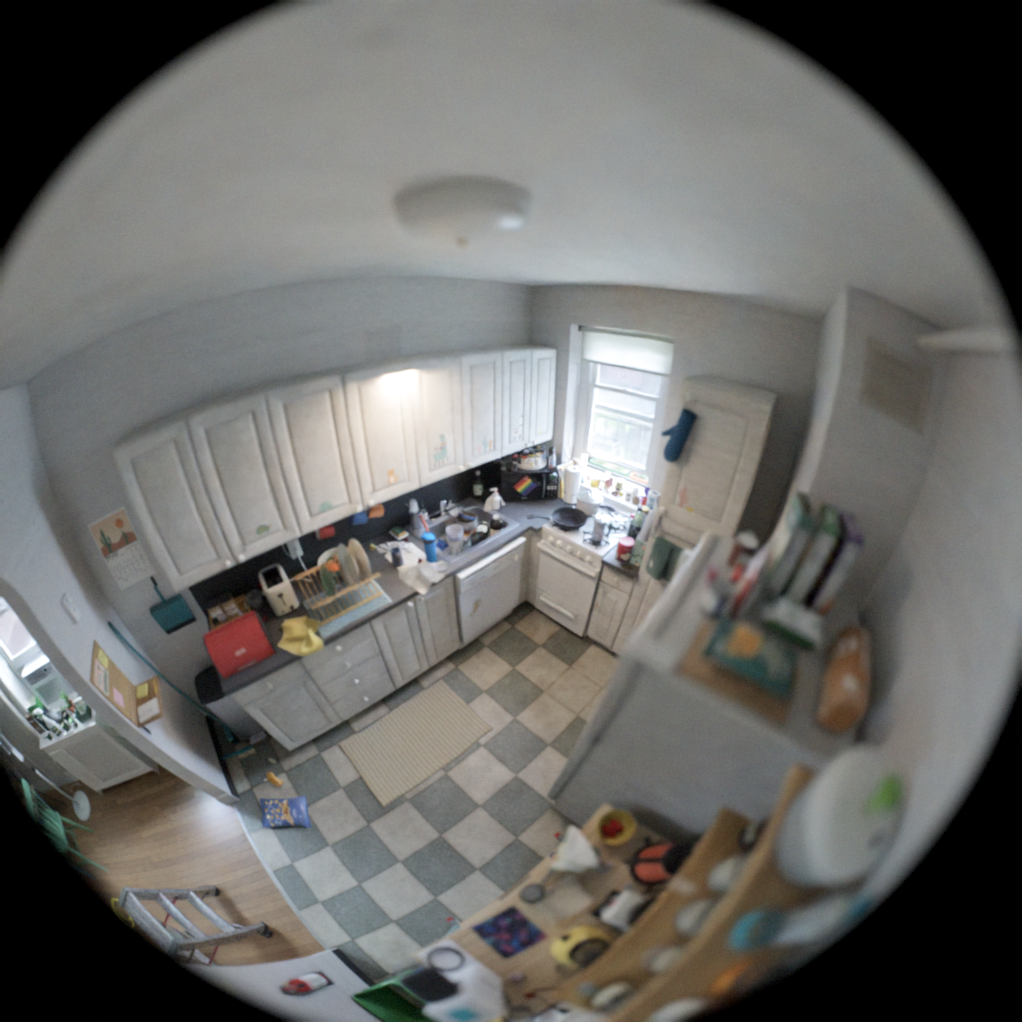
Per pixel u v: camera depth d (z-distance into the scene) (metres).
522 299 2.432
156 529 1.038
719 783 0.587
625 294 1.952
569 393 2.665
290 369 1.532
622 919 0.401
